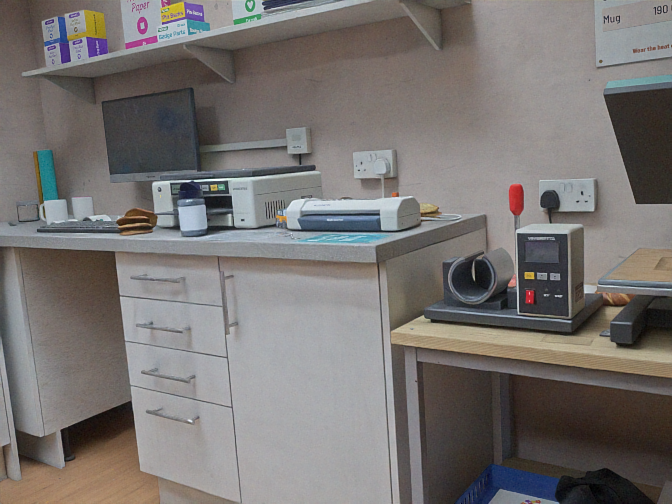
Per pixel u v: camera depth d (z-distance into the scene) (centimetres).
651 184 141.4
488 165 191.6
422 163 203.4
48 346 246.3
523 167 185.9
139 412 208.0
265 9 197.9
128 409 308.9
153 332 197.8
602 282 121.7
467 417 187.6
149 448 208.0
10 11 296.0
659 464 177.9
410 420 148.5
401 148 206.7
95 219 255.3
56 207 255.4
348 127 216.4
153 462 208.0
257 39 220.0
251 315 173.9
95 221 230.4
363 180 216.4
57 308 248.8
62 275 250.1
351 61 211.9
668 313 129.1
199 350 187.5
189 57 248.0
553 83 177.8
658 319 130.3
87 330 259.7
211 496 204.8
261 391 176.2
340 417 162.3
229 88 242.7
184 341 190.6
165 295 192.1
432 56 196.0
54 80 270.3
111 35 274.5
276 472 177.9
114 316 269.8
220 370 183.9
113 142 259.7
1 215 295.3
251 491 184.6
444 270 150.6
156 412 196.6
